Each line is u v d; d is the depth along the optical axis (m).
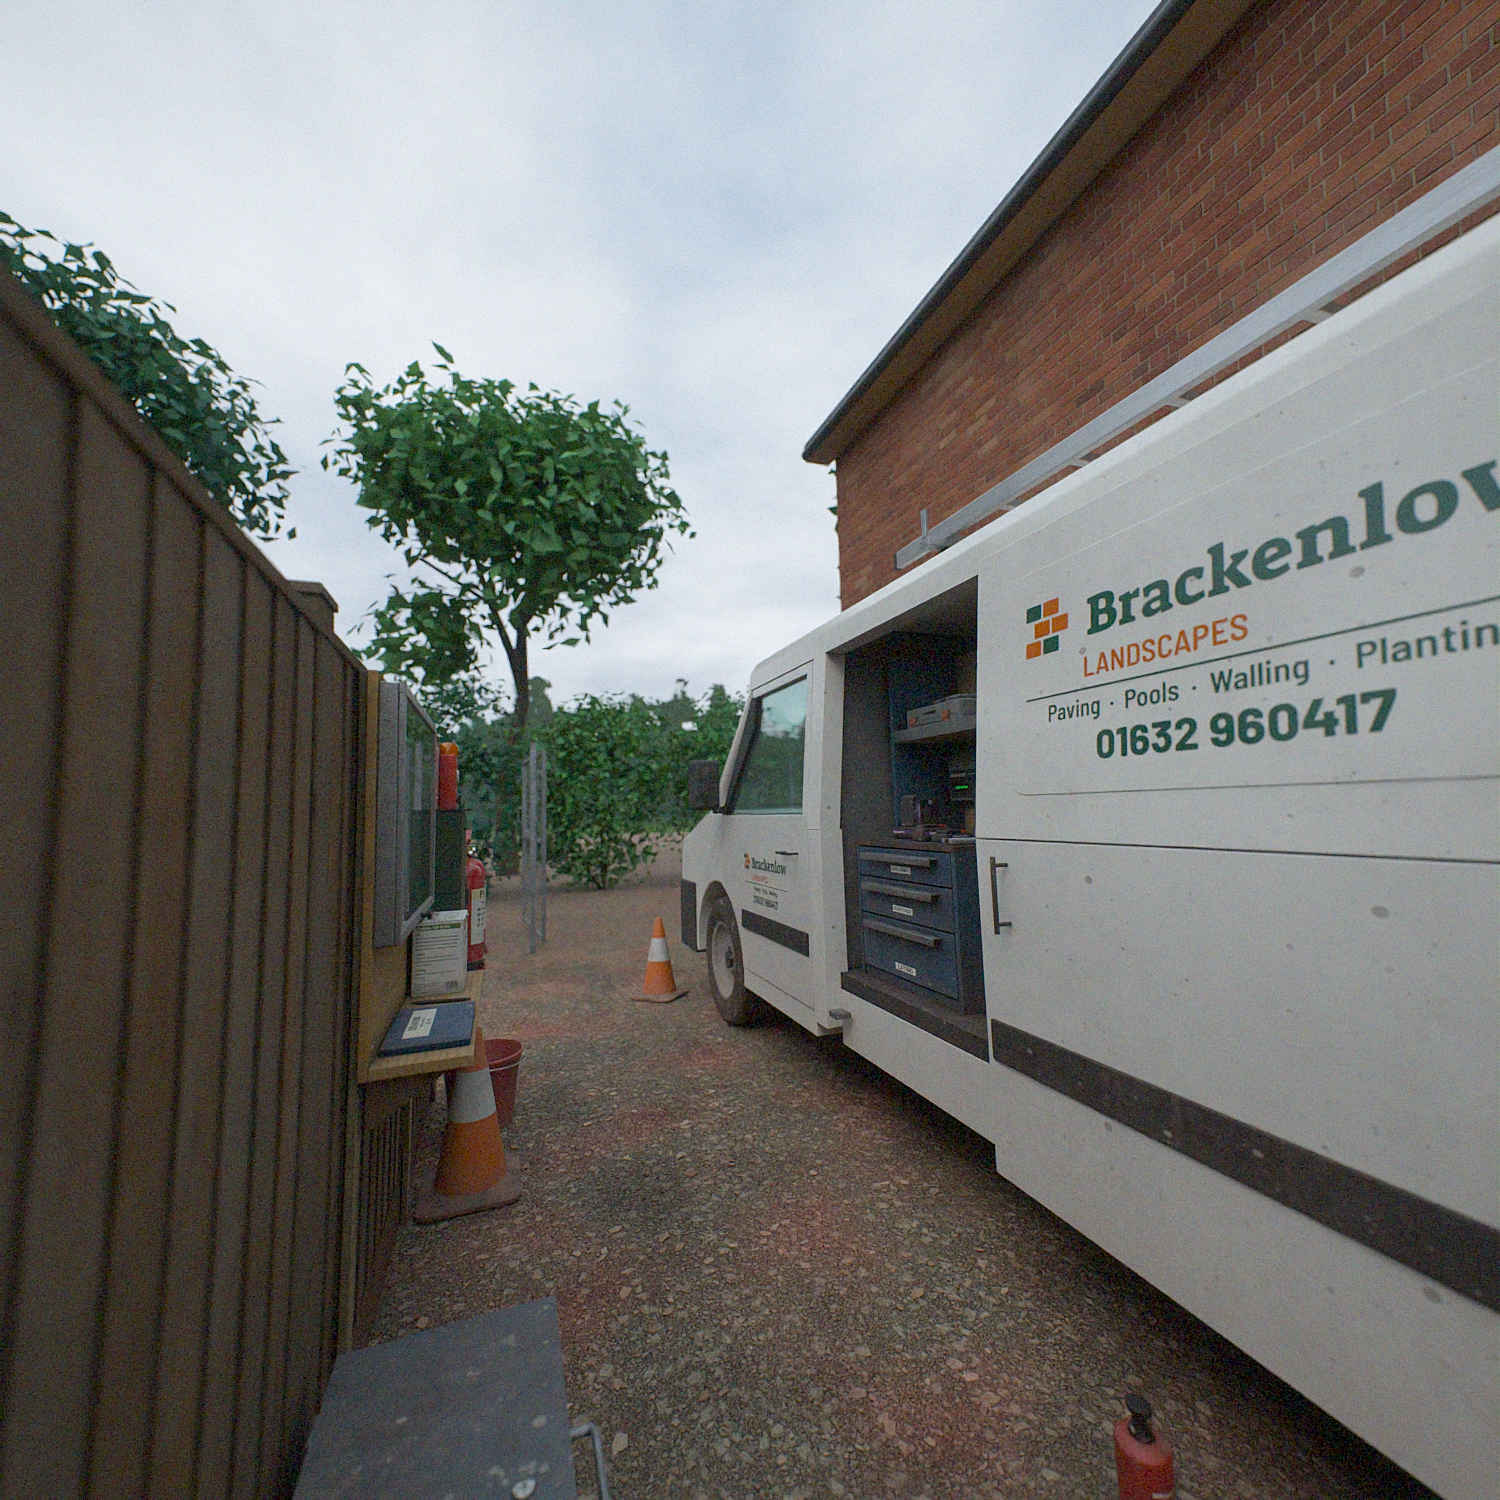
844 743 2.703
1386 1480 1.233
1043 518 1.613
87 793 0.475
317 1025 1.063
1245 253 3.391
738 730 3.666
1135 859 1.221
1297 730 0.989
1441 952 0.837
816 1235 1.907
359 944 1.297
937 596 2.001
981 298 5.167
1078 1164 1.344
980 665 1.661
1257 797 1.036
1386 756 0.892
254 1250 0.814
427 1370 1.057
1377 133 2.916
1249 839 1.041
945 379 5.606
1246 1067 1.046
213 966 0.688
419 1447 0.933
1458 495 0.851
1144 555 1.252
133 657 0.540
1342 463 0.969
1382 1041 0.891
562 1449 0.920
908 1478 1.233
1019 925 1.490
